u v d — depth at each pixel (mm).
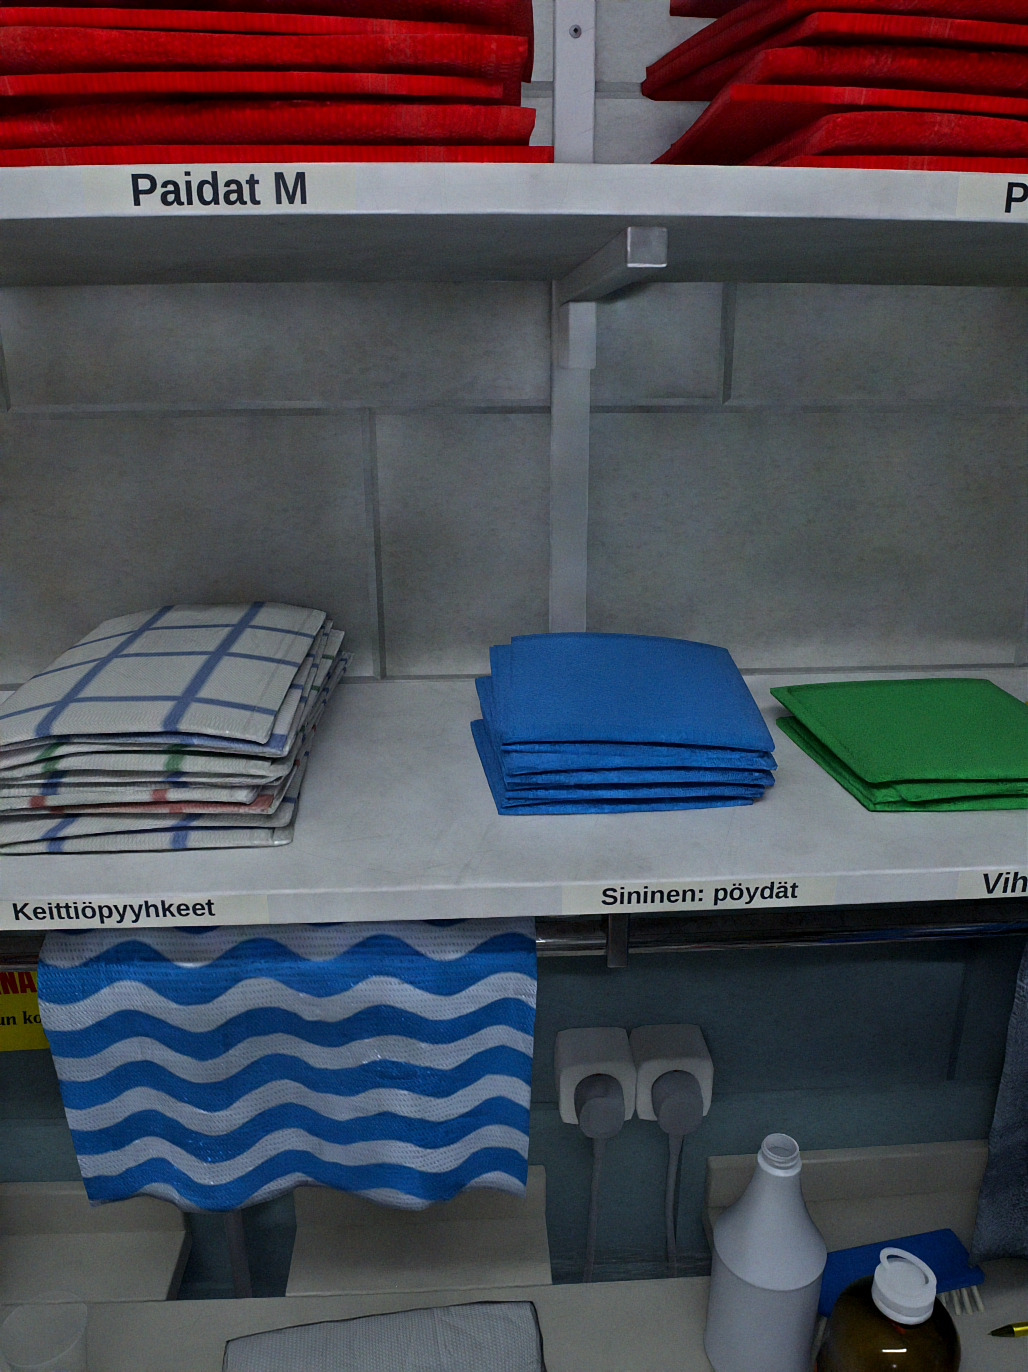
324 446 688
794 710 614
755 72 380
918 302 679
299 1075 523
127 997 493
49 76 345
